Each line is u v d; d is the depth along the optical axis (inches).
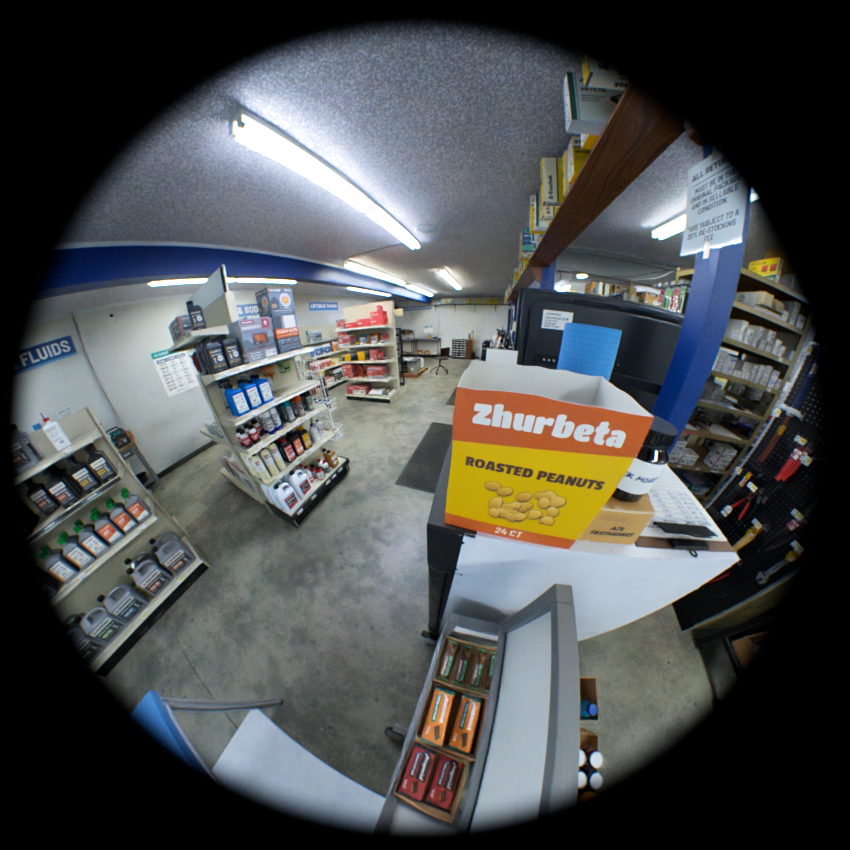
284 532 60.90
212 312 48.10
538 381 9.87
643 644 22.25
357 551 56.58
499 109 15.26
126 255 22.46
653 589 7.67
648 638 22.78
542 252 60.95
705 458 46.93
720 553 5.01
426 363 307.05
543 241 51.05
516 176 33.97
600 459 5.96
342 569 51.03
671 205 22.26
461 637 20.67
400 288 203.17
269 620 35.39
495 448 7.59
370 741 16.53
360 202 46.22
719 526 21.52
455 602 17.65
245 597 39.18
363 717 20.38
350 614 39.95
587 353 9.79
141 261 27.14
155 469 76.78
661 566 6.67
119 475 23.83
